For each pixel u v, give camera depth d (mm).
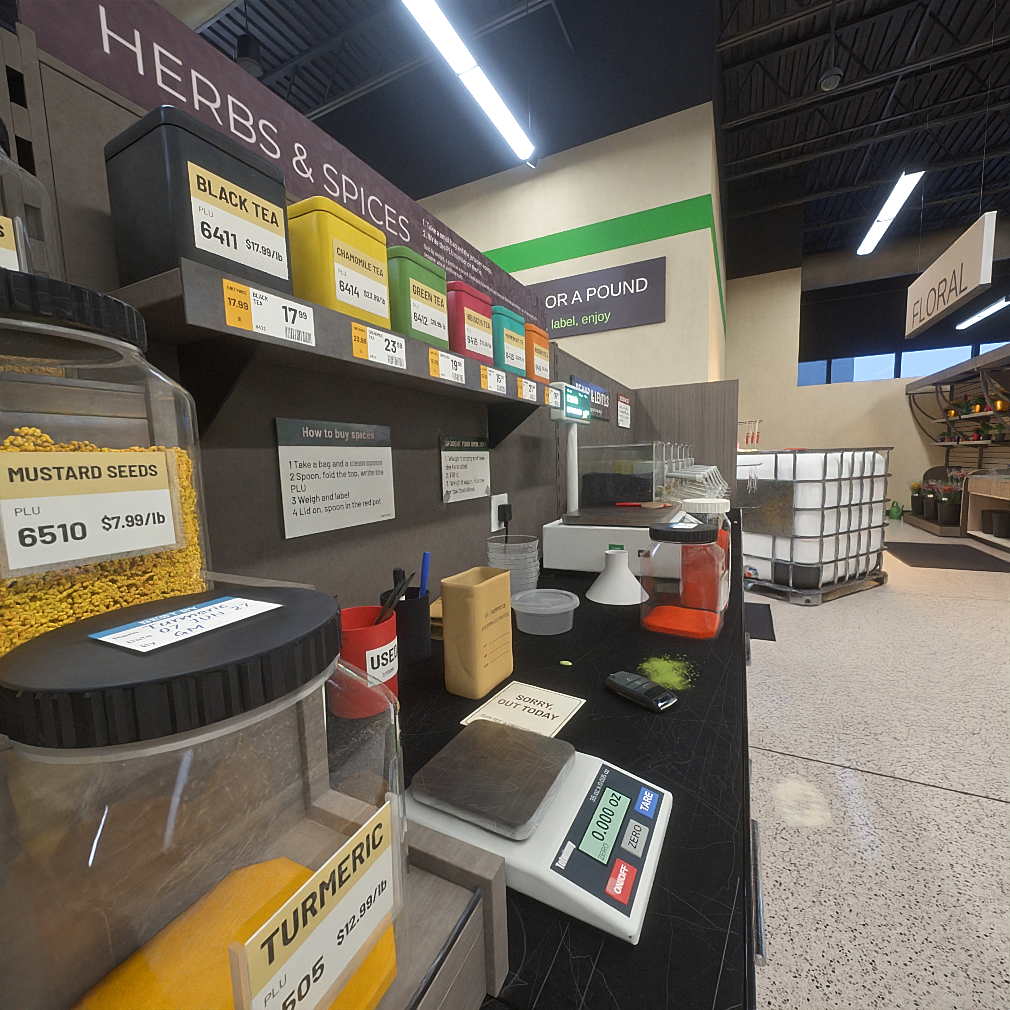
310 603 197
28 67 373
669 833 356
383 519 752
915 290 5823
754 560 3907
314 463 628
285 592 215
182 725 133
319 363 578
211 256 375
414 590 722
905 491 8012
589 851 316
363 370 630
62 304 202
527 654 689
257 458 560
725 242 8009
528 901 305
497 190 5331
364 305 526
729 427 2369
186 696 134
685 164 4469
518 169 5196
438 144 5595
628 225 4752
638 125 4612
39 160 380
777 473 3670
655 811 358
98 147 416
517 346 885
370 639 523
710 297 4660
